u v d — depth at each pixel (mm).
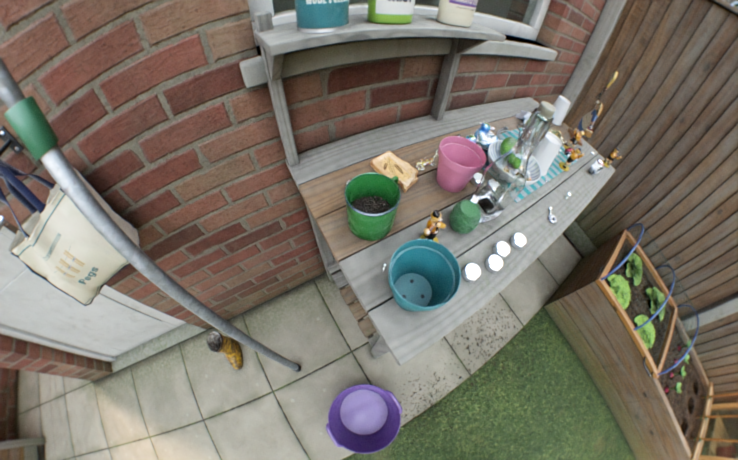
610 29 671
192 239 613
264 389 961
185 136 399
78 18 104
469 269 443
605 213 1243
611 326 850
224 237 692
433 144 663
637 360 708
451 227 512
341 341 1132
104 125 255
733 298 425
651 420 582
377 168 573
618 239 1046
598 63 869
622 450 700
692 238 684
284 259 992
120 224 350
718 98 338
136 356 891
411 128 698
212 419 829
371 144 640
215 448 747
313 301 1229
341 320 1189
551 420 909
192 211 547
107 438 553
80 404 587
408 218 516
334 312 1208
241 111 440
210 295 872
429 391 1023
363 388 977
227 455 741
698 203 613
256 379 981
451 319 406
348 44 418
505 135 735
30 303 297
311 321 1172
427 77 636
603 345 911
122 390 759
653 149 792
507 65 747
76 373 566
